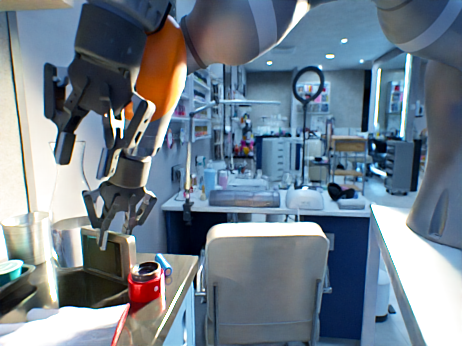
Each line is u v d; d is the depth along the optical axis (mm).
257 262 978
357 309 1553
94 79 325
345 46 5601
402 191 5051
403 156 4955
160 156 1571
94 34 294
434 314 385
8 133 639
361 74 7937
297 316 1077
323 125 8214
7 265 511
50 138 764
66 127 333
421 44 522
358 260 1511
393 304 2011
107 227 493
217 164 2527
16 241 561
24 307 450
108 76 324
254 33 414
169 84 414
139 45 324
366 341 944
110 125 326
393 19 485
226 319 1067
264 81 8268
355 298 1545
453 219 598
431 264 523
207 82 2601
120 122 347
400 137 5261
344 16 4052
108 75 324
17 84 656
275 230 974
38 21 718
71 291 493
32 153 706
